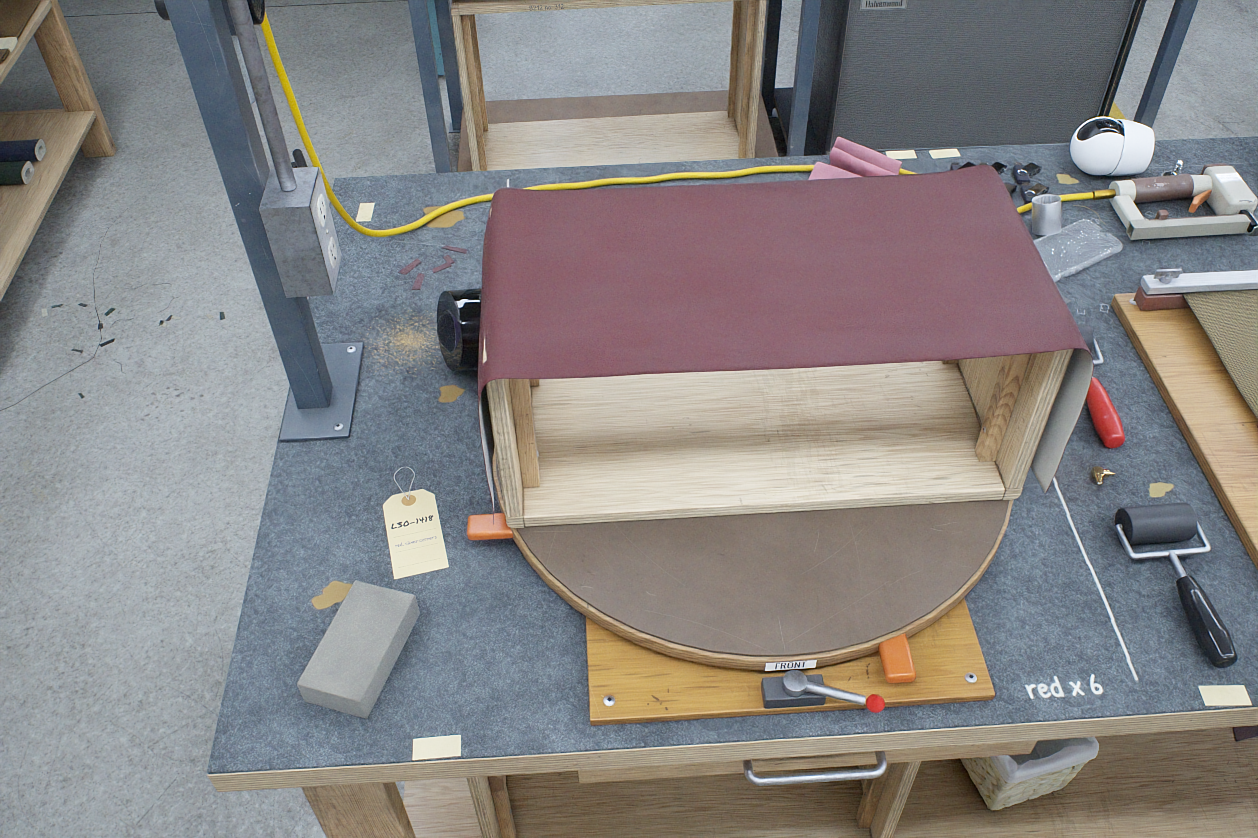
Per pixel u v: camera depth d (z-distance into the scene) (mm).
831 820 1710
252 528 2352
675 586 1139
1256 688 1097
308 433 1351
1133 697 1093
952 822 1723
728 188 1197
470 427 1362
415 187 1720
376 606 1140
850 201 1170
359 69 3698
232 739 1077
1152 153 1659
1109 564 1205
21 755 1996
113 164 3327
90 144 3321
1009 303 1053
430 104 2820
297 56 3767
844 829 1700
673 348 1018
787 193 1184
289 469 1319
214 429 2556
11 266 2732
